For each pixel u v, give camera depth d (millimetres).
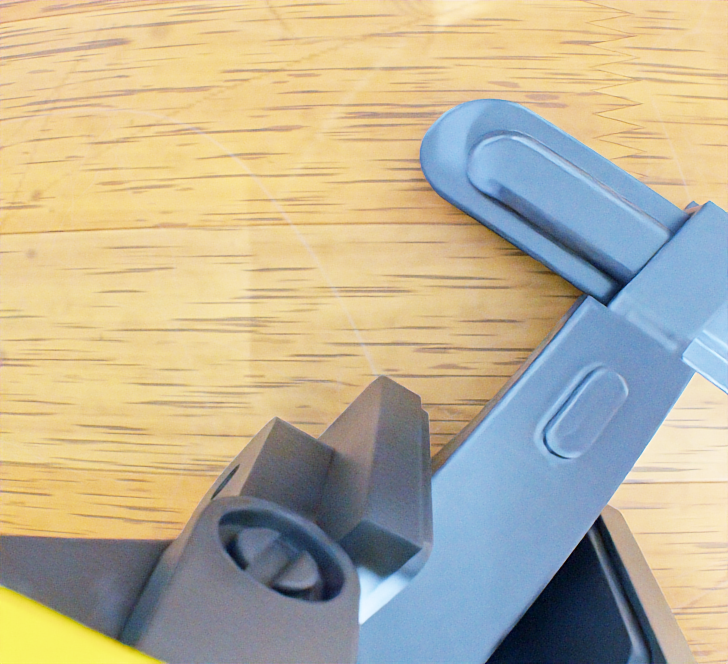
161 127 111
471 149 94
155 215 111
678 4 103
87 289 113
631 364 87
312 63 108
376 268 109
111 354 113
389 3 107
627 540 85
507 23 105
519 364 108
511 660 77
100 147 112
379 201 108
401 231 108
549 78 105
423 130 107
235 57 109
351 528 56
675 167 104
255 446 80
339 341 110
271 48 109
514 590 72
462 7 106
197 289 111
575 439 80
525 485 77
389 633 68
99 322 113
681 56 103
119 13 110
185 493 113
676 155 104
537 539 75
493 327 108
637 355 88
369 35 107
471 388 108
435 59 107
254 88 109
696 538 106
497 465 78
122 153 111
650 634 65
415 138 107
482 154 93
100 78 111
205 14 109
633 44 104
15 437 115
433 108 107
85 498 114
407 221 108
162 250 111
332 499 67
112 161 112
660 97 104
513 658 77
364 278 109
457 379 108
